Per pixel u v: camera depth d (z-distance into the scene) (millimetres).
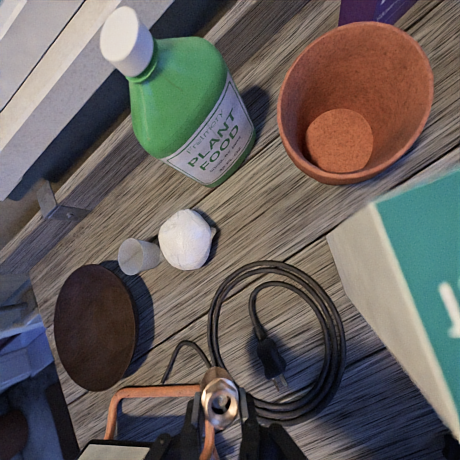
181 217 344
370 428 295
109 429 396
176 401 388
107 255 453
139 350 418
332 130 322
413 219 80
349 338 308
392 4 272
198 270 386
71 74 297
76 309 443
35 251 481
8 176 364
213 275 377
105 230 458
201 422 209
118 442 331
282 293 340
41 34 280
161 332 404
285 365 318
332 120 323
